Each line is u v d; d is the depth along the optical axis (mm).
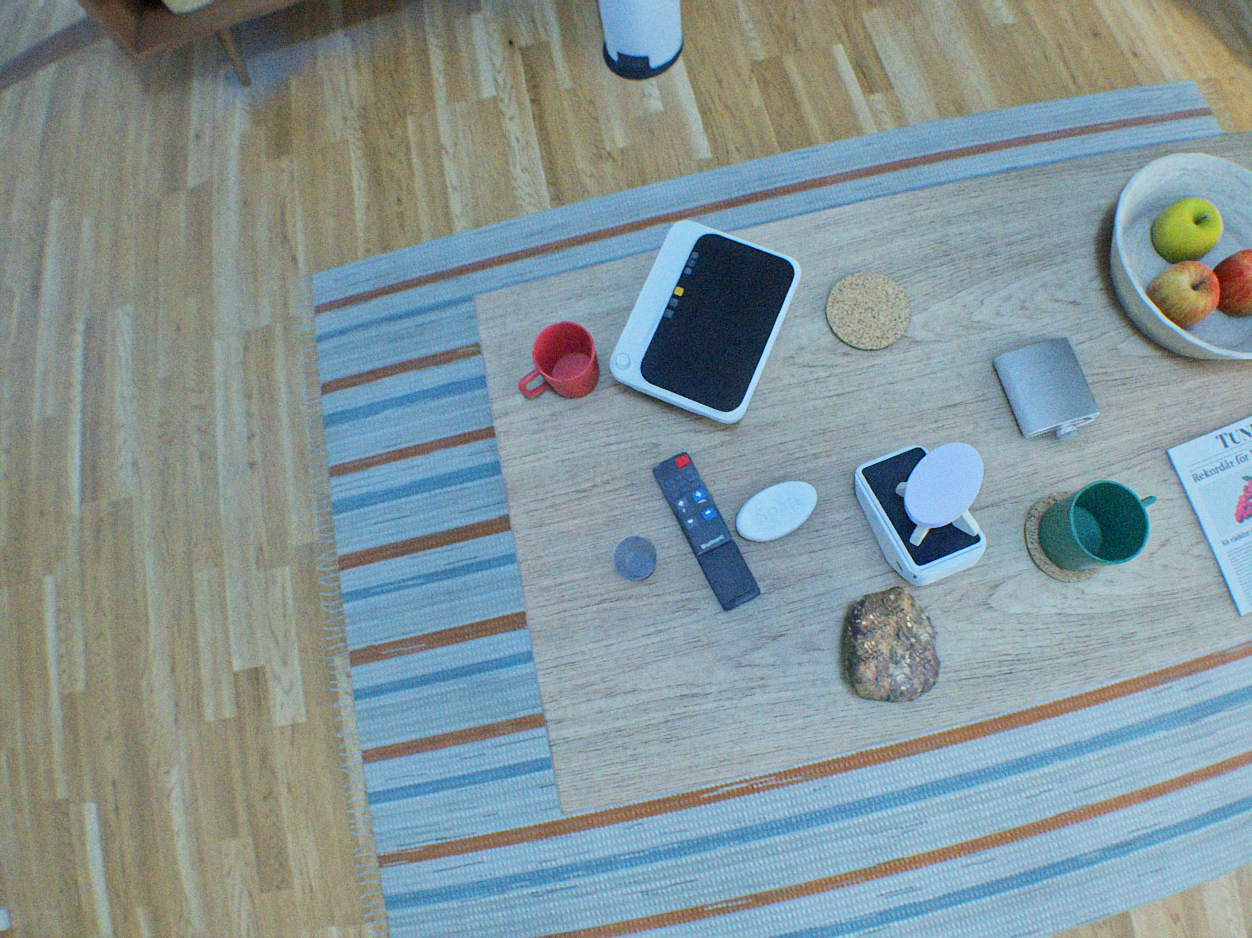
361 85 1574
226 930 1171
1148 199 814
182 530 1354
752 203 1404
